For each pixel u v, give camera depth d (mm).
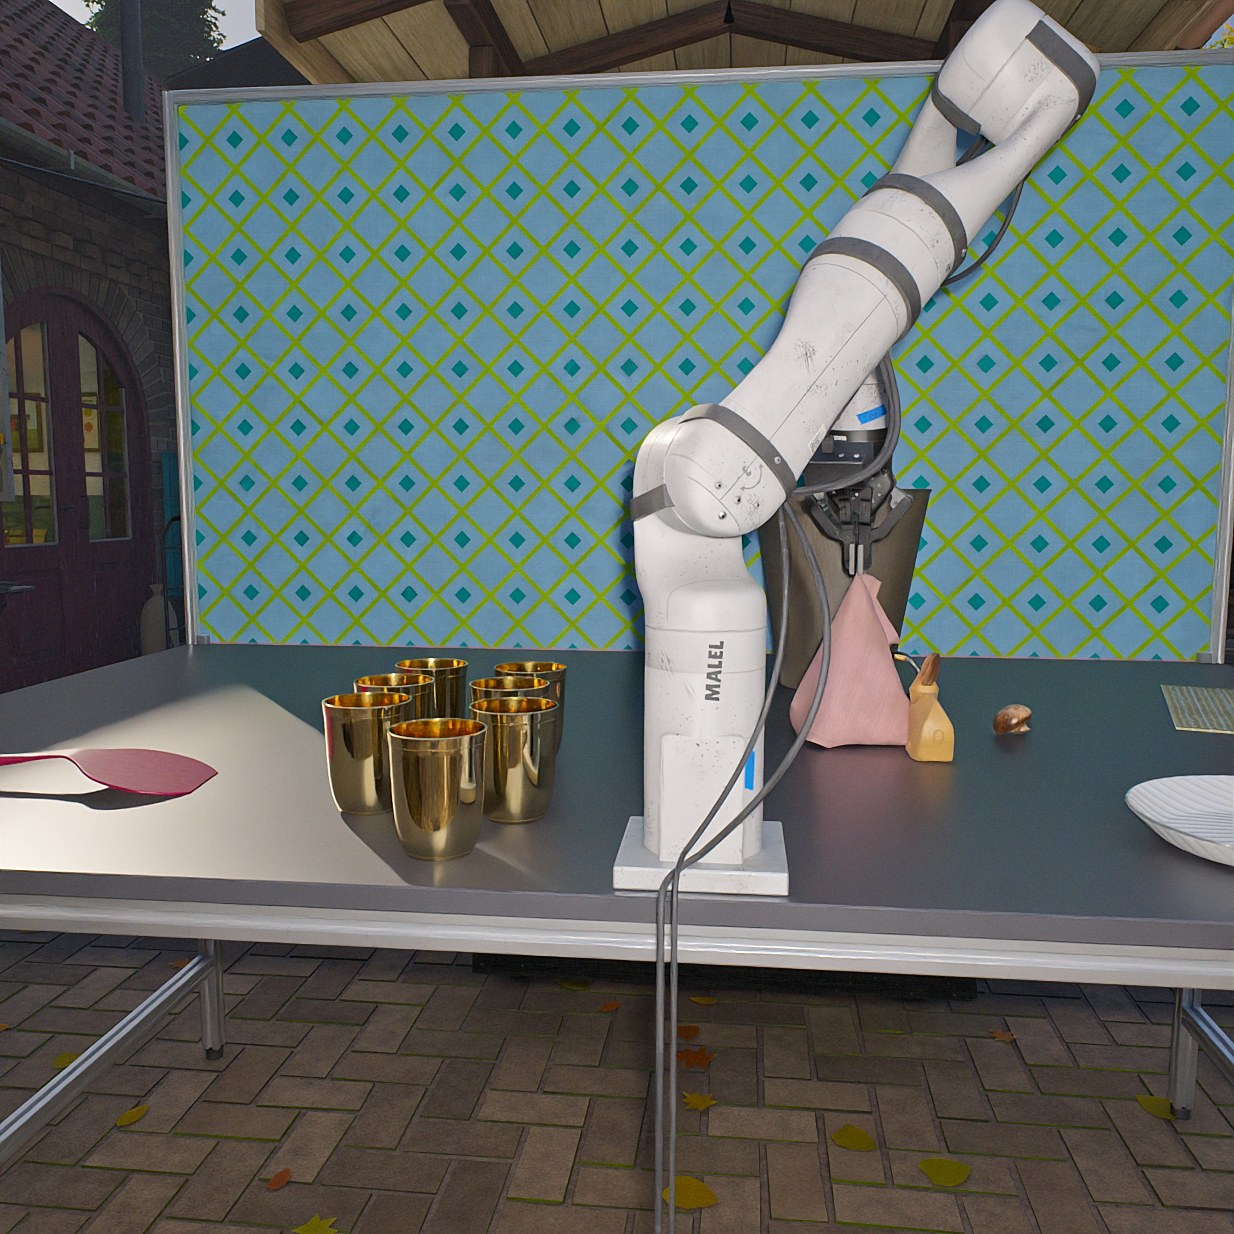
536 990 2452
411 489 2006
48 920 834
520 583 2004
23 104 5382
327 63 2162
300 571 2048
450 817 831
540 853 862
